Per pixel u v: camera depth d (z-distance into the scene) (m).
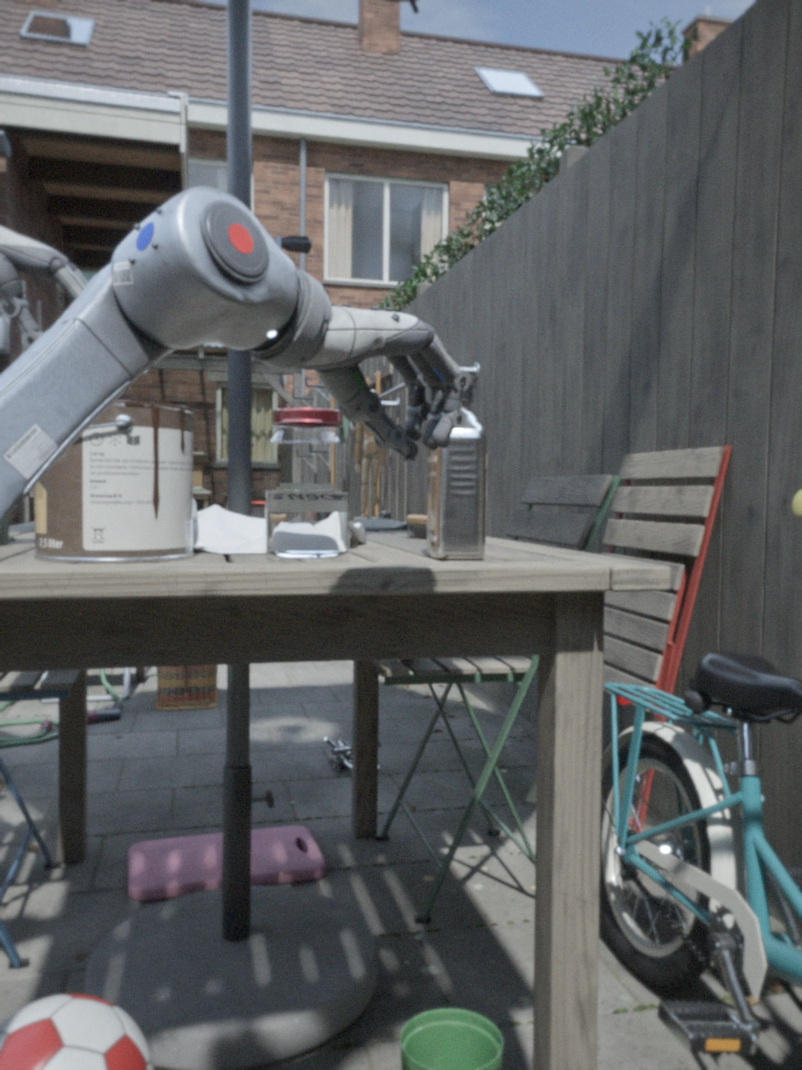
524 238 3.034
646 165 2.225
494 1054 1.149
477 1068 1.176
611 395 2.399
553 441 2.783
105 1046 0.999
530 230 2.981
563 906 0.941
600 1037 1.344
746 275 1.823
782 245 1.714
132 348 0.545
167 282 0.513
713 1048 1.084
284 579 0.809
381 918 1.696
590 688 0.936
